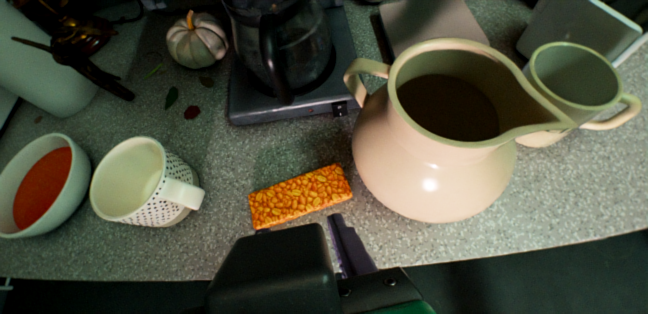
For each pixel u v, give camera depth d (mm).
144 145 315
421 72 221
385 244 273
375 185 225
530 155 289
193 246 310
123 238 331
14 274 329
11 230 318
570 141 287
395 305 70
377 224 285
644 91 296
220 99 423
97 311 1096
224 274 65
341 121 361
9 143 471
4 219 330
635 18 225
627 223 233
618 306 770
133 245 323
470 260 953
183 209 311
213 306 57
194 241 313
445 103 289
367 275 89
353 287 84
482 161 180
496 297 876
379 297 76
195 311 86
